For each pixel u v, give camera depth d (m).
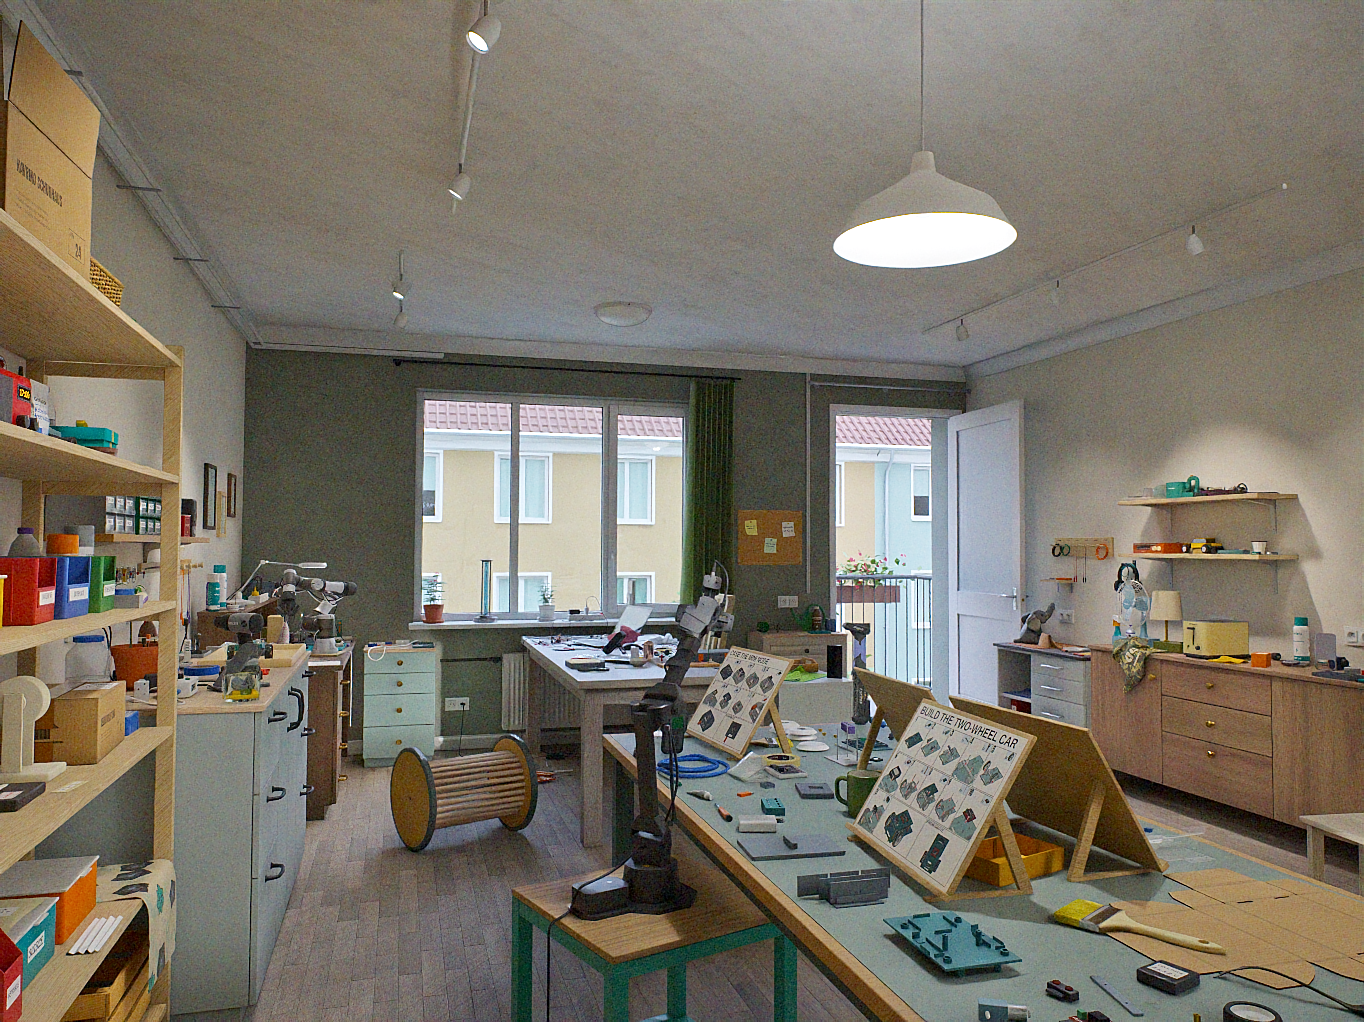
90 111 1.967
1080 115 3.210
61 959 2.038
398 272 5.085
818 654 6.993
